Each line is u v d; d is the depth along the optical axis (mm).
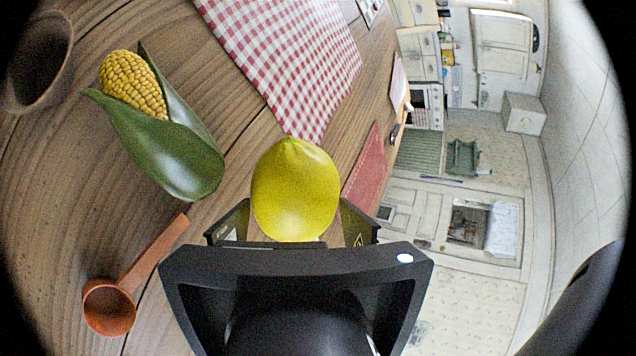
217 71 170
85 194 86
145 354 108
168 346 137
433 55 1634
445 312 1205
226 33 164
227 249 67
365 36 418
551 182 1091
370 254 65
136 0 79
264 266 58
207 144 125
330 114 336
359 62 400
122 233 115
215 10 144
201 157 121
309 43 263
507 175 1556
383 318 73
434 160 2207
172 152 104
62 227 65
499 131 1883
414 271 57
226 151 202
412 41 1640
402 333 60
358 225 110
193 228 176
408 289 61
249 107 211
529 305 702
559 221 811
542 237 955
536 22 656
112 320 79
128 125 82
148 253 122
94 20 55
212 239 76
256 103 217
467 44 1613
